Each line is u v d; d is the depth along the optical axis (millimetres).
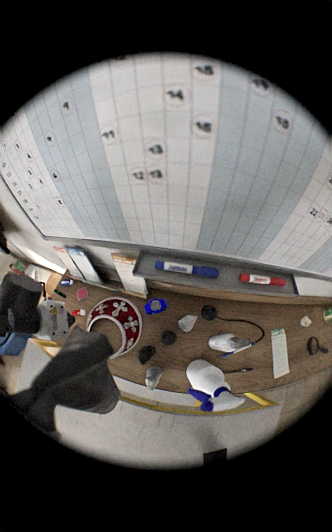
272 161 80
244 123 60
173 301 428
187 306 415
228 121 65
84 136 92
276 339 299
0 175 109
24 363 223
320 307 312
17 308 108
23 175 129
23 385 161
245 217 152
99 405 89
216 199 145
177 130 86
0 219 322
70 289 464
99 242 279
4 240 314
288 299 330
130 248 273
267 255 198
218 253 230
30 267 798
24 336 911
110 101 58
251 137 70
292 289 199
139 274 238
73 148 104
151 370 273
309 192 81
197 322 381
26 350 260
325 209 81
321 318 281
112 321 391
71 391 67
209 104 55
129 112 72
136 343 349
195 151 102
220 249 220
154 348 331
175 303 424
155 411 200
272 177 94
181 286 391
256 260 218
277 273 227
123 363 309
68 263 417
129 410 199
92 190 165
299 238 140
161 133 91
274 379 214
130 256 307
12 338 727
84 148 106
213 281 230
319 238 119
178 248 245
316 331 258
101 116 73
